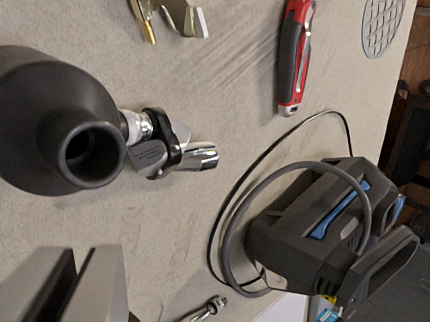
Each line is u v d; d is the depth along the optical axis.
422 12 1.908
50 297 0.086
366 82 0.520
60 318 0.076
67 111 0.180
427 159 3.444
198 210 0.376
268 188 0.452
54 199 0.261
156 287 0.379
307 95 0.430
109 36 0.241
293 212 0.428
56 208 0.264
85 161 0.206
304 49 0.351
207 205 0.383
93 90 0.199
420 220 3.649
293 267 0.399
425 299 3.105
